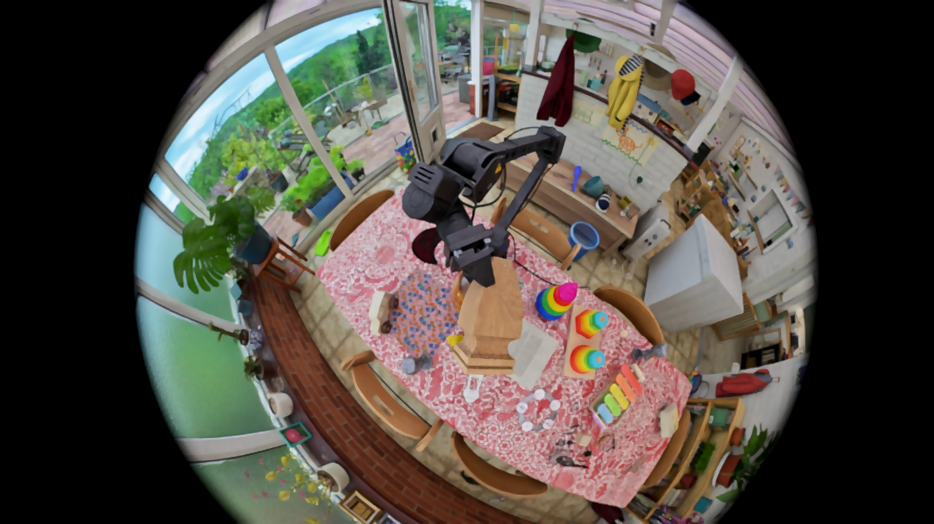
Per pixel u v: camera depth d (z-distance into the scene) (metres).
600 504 0.688
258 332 0.753
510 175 1.707
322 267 0.797
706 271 0.719
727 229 0.923
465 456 0.525
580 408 0.571
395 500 0.548
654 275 1.399
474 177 0.260
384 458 0.836
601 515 0.591
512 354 0.668
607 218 1.296
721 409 0.432
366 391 0.603
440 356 0.666
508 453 0.523
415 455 1.051
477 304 0.266
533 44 0.794
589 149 1.303
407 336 0.691
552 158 0.551
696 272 0.840
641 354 0.623
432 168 0.220
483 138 2.363
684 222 1.933
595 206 1.329
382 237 0.857
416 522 0.442
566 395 0.603
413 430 0.567
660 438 0.463
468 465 0.490
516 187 1.783
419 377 0.635
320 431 0.626
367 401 0.568
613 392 0.543
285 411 0.562
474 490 0.934
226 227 0.602
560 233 0.835
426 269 0.794
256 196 0.835
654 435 0.478
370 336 0.686
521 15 1.277
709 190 1.282
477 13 1.011
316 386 0.943
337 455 0.572
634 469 0.422
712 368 1.110
